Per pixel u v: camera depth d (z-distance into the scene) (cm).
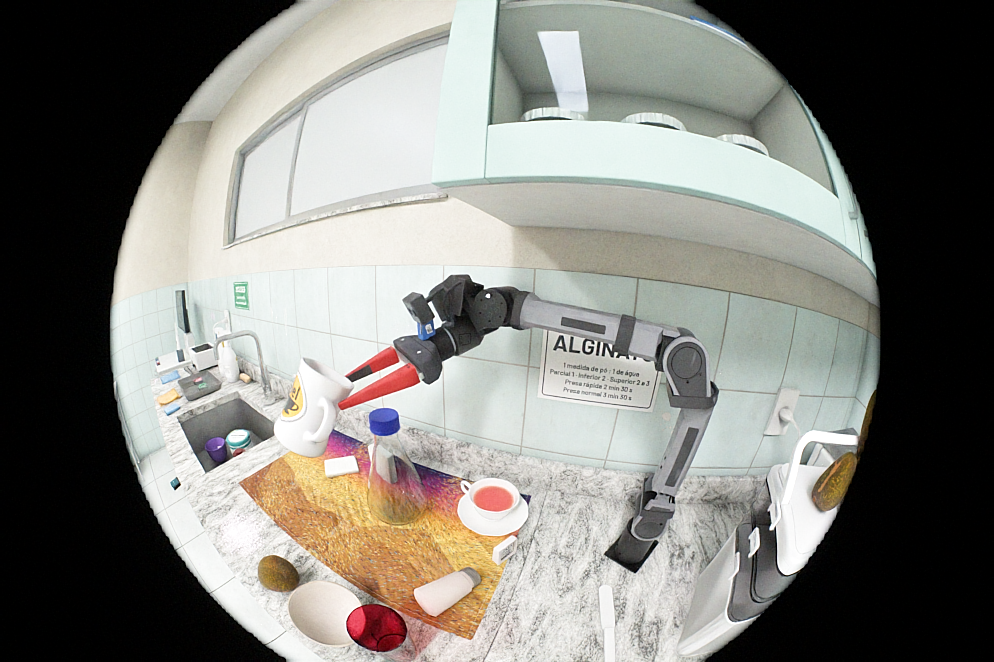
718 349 45.6
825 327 33.3
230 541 28.1
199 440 67.7
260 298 90.9
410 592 33.0
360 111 66.1
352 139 68.9
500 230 56.2
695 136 16.8
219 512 33.5
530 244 54.9
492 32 19.5
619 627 25.0
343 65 59.0
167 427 48.6
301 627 16.8
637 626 24.2
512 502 51.8
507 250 56.7
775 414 41.0
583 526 49.7
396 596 31.6
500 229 56.2
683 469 32.7
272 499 45.0
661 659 14.7
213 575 44.8
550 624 28.0
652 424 53.0
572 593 33.9
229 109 94.6
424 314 40.9
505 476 64.8
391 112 63.1
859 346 26.4
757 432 44.2
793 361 38.7
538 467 61.3
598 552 42.4
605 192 24.3
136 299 85.9
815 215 13.1
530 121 21.5
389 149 65.7
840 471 9.1
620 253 49.6
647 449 54.3
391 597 31.2
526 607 31.7
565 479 59.7
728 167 16.4
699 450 50.1
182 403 66.5
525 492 61.1
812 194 12.5
